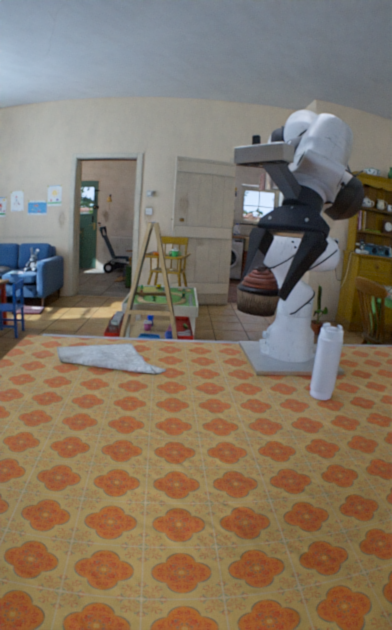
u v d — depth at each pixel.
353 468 0.630
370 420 0.812
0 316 3.631
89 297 5.427
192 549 0.449
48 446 0.669
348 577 0.369
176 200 4.803
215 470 0.637
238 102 4.720
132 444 0.705
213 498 0.562
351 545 0.432
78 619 0.310
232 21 2.343
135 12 2.254
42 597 0.333
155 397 0.910
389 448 0.686
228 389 0.975
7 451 0.632
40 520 0.474
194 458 0.672
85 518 0.494
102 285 6.419
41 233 5.214
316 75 3.264
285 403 0.905
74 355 1.132
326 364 0.896
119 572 0.397
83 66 3.458
